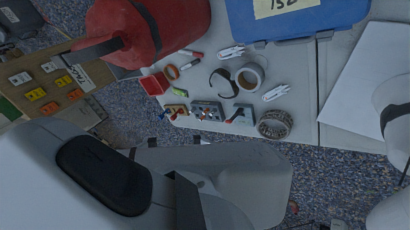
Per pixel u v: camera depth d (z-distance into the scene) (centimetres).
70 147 5.0
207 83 81.8
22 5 270.4
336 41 47.1
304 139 72.5
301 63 55.1
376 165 143.5
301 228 271.6
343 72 49.6
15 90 116.1
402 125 35.1
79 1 213.8
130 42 36.6
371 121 53.7
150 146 20.5
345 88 51.8
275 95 66.9
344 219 206.2
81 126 376.8
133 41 37.5
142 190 5.7
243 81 68.5
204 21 57.9
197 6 52.9
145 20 39.6
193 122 108.7
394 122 37.2
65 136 5.4
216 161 15.1
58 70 132.8
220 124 95.8
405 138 32.7
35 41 377.2
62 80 133.4
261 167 12.7
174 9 46.0
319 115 61.3
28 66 120.2
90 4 207.3
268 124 77.7
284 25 39.9
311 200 215.8
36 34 336.7
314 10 35.5
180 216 5.3
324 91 56.6
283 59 57.2
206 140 21.1
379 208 31.2
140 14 39.2
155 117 299.9
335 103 55.9
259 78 60.5
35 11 281.9
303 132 70.6
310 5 35.3
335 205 199.9
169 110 109.6
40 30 327.7
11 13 261.3
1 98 119.7
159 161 14.8
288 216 270.4
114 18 37.2
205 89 85.0
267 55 59.1
